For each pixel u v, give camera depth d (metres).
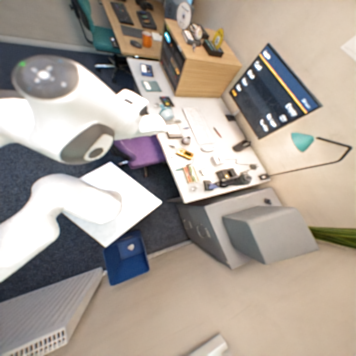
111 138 0.232
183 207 1.227
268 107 0.736
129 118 0.257
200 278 0.753
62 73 0.138
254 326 0.450
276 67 0.651
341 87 0.584
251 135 1.053
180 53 0.830
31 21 1.540
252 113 0.831
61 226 1.136
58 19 1.573
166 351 0.437
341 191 0.677
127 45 1.132
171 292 0.696
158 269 0.950
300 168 0.812
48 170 1.265
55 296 0.752
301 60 0.674
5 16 1.462
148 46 1.181
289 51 0.706
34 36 1.667
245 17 0.852
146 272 0.947
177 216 1.421
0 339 0.539
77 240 1.130
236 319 0.486
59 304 0.672
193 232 1.164
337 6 0.535
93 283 0.819
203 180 0.839
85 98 0.155
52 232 0.294
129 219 0.689
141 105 0.277
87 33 1.752
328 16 0.562
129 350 0.465
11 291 0.932
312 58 0.638
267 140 0.948
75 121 0.171
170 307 0.604
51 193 0.322
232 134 1.065
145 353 0.445
